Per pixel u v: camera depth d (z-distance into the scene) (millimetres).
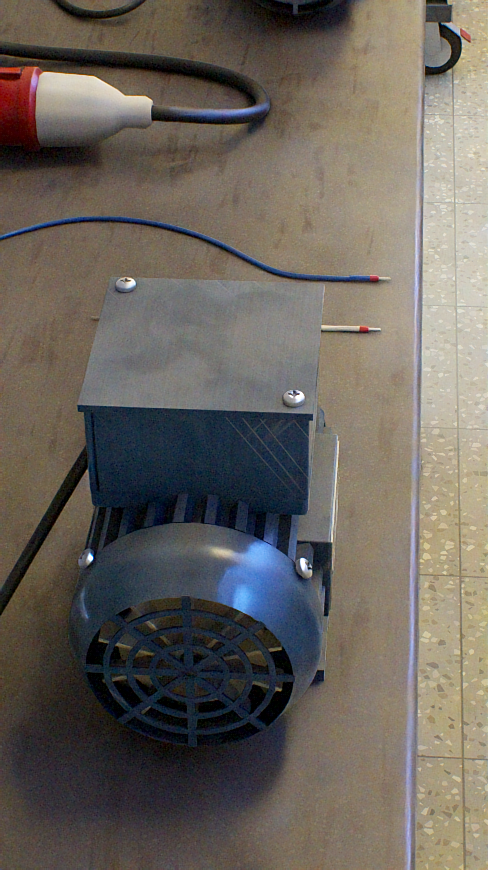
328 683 950
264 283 927
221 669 875
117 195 1343
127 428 857
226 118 1386
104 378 864
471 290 2778
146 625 875
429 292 2775
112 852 865
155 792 893
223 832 873
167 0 1606
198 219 1315
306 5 1586
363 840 868
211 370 868
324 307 1224
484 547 2315
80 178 1364
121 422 855
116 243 1291
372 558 1026
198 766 906
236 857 861
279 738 920
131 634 855
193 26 1564
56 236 1300
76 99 1358
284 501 877
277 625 849
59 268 1266
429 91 3288
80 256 1278
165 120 1377
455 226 2924
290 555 872
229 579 843
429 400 2561
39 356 1184
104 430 859
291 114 1438
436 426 2514
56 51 1505
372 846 865
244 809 884
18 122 1363
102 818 881
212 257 1275
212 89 1473
